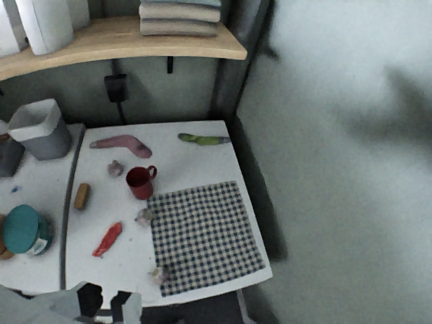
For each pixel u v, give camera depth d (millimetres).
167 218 579
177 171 691
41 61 282
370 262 305
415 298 177
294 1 451
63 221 488
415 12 155
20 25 264
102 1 423
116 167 609
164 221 571
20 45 291
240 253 554
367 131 325
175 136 787
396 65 230
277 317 687
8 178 488
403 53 208
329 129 435
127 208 570
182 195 636
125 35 385
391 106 260
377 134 301
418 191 216
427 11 133
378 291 266
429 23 139
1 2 170
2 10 186
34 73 542
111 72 695
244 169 1010
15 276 319
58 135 541
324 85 428
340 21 324
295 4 451
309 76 476
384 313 233
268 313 774
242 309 1126
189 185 667
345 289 361
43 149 529
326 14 356
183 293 453
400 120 246
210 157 757
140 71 736
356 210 360
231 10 543
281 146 661
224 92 823
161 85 830
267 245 798
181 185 660
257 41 723
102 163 644
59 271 390
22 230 341
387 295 241
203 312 1114
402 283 216
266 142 763
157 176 662
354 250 355
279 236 700
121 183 616
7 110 604
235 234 590
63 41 314
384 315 231
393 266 246
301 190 566
